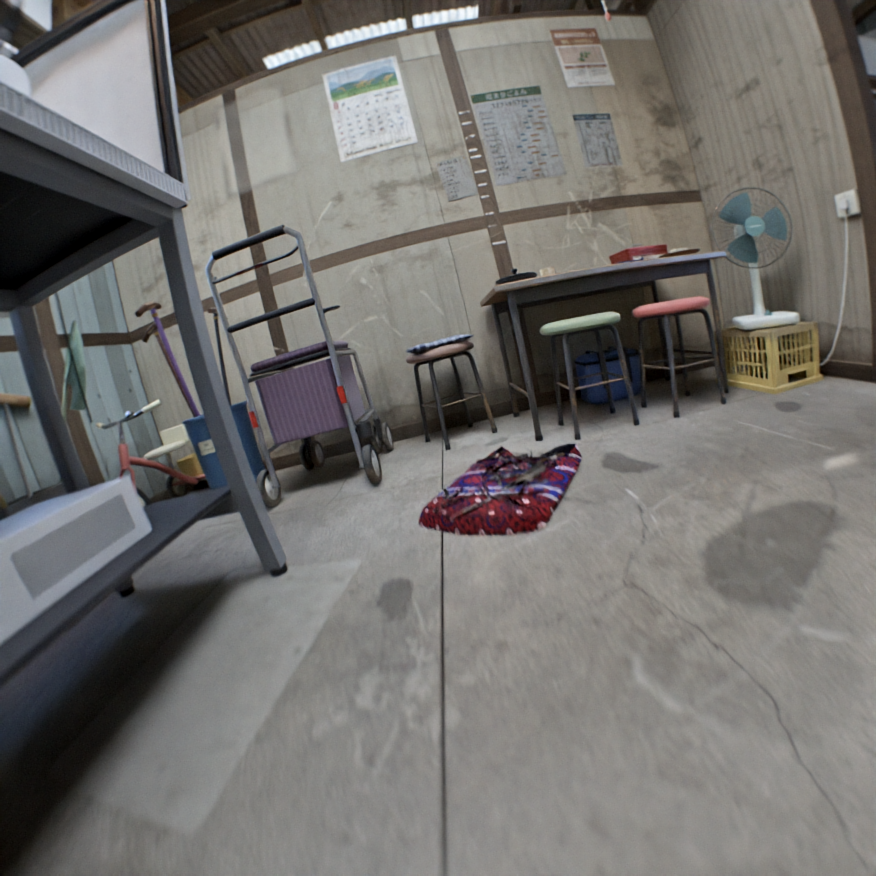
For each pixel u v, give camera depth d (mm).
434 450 1578
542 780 297
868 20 1569
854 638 307
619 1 1911
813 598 386
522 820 262
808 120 911
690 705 326
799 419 928
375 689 460
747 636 380
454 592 647
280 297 1703
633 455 1031
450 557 764
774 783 217
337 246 1662
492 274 1727
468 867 228
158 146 629
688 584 505
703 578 505
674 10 1210
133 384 1685
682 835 209
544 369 1843
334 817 286
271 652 563
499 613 567
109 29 533
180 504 734
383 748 366
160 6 524
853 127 768
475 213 1655
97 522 474
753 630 384
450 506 912
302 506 1269
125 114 597
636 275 1251
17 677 506
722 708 307
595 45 1438
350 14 1773
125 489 552
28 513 467
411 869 231
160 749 369
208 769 343
